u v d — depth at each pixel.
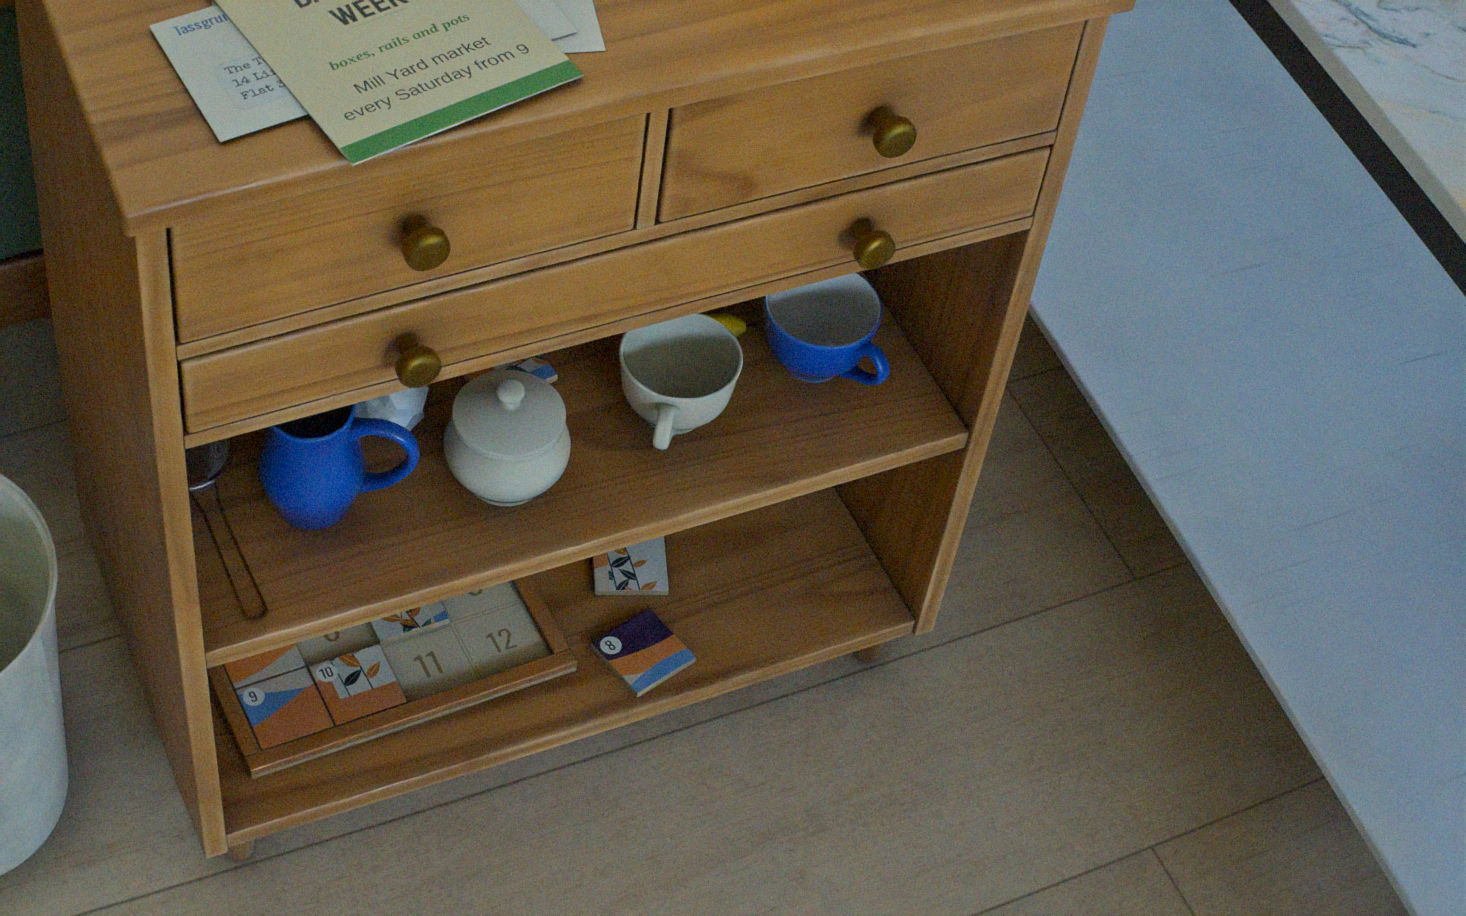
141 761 1.872
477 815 1.877
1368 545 1.849
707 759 1.935
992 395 1.740
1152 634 2.065
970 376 1.747
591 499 1.692
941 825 1.917
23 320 1.865
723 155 1.415
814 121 1.427
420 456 1.700
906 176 1.507
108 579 1.866
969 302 1.717
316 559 1.632
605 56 1.346
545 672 1.863
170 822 1.840
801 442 1.747
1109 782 1.960
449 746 1.824
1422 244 2.087
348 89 1.299
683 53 1.355
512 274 1.421
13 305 1.848
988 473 2.164
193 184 1.247
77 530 2.012
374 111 1.289
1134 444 1.891
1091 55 1.494
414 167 1.312
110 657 1.933
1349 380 1.965
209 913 1.792
